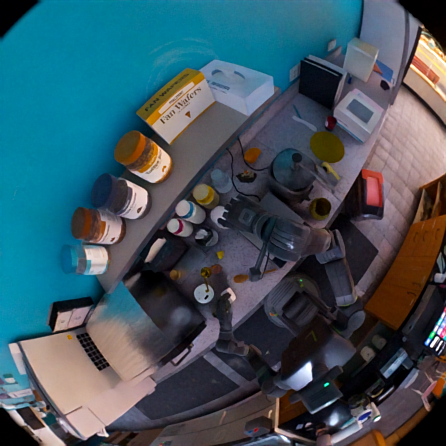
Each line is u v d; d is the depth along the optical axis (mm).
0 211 210
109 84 291
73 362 571
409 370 380
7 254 269
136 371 582
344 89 843
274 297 1408
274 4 288
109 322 656
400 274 993
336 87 665
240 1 247
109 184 335
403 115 1332
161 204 464
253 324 1641
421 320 479
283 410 858
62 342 622
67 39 114
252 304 844
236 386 1535
